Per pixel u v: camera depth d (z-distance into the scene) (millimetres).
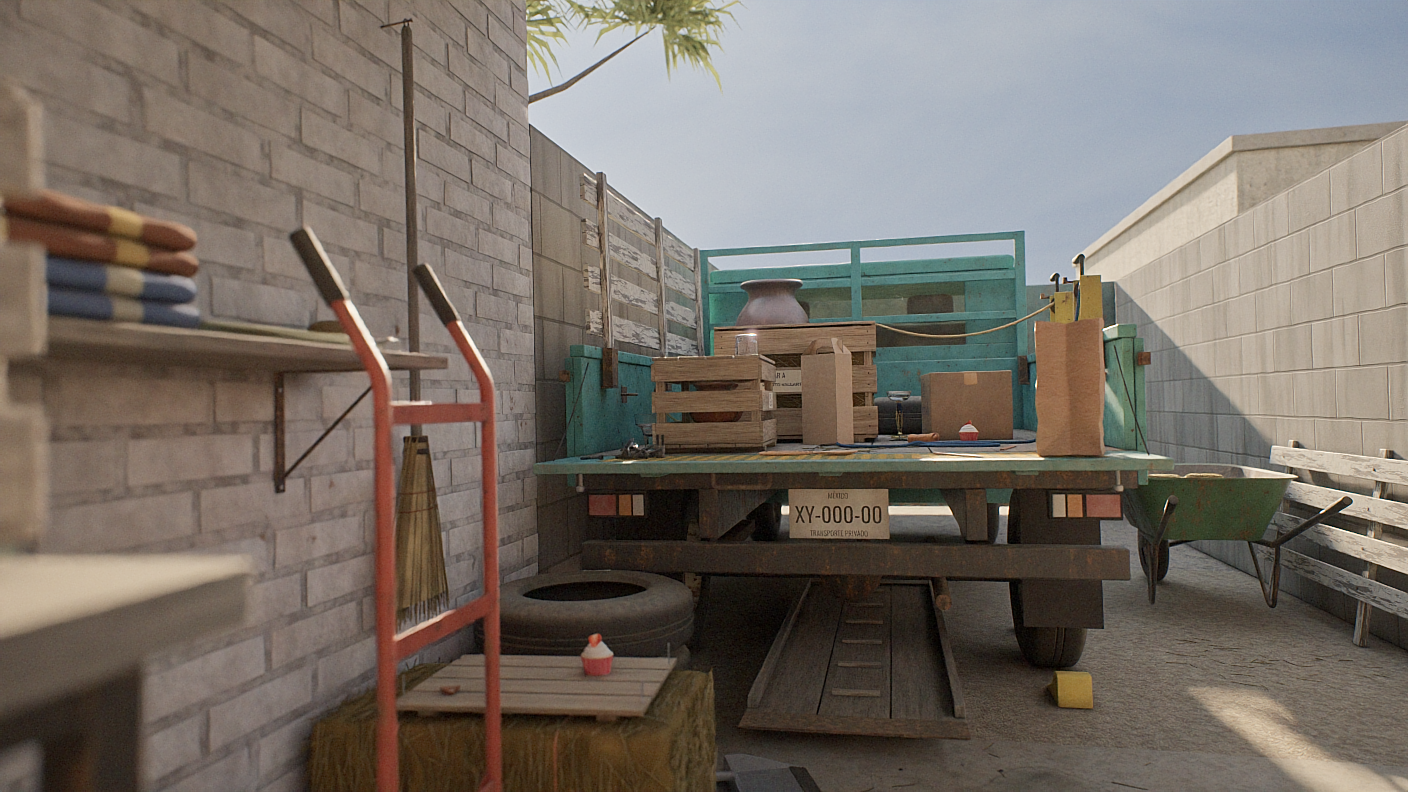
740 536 3641
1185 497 3879
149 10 1497
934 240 4753
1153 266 6496
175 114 1543
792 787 2293
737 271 5039
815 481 2823
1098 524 2937
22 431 577
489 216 2735
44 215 995
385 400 1278
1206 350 5461
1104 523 7007
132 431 1443
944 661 2982
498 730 1604
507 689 1868
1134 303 7014
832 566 2740
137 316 1099
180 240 1181
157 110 1506
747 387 3573
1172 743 2563
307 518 1857
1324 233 3982
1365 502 3548
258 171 1739
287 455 1796
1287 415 4385
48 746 525
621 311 4036
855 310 4826
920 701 2666
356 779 1768
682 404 2960
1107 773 2361
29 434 581
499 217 2798
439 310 1623
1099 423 2432
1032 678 3165
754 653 3543
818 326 3563
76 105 1364
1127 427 2643
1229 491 3837
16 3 1280
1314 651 3457
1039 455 2424
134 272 1101
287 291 1808
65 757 522
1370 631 3699
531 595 2646
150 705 1462
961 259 4798
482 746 1721
